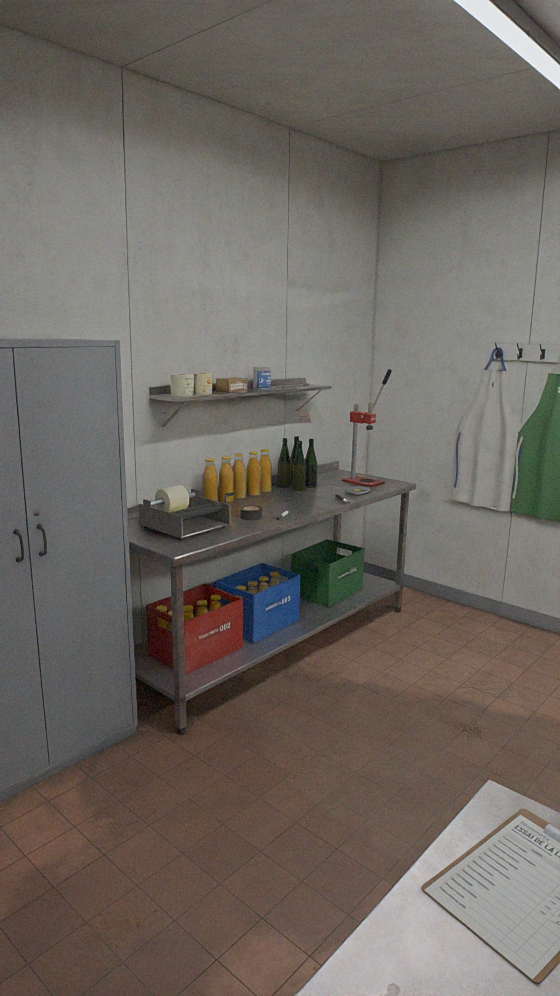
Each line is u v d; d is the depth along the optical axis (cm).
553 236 370.0
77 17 236.6
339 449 457.5
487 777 273.1
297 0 223.1
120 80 283.7
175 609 283.6
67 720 269.4
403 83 297.1
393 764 281.1
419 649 385.7
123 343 310.0
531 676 356.0
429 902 107.7
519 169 375.9
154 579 350.8
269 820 247.2
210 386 334.8
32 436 235.9
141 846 233.1
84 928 199.3
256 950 193.4
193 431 353.1
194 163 321.8
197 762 280.5
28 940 194.5
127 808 252.0
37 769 262.4
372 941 100.4
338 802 257.5
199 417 354.5
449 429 436.5
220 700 328.7
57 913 204.4
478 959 97.4
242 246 355.7
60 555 253.4
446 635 404.3
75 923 201.0
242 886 216.7
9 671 245.4
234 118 335.4
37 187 265.2
